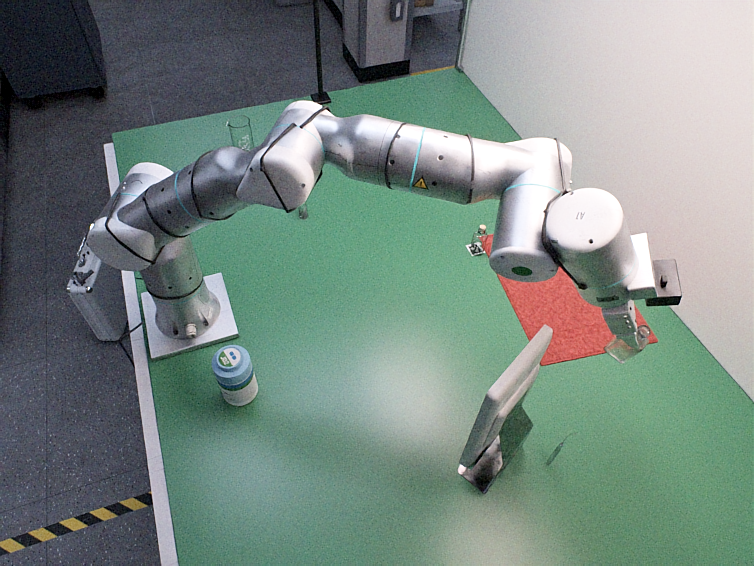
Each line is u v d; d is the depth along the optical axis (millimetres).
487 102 2030
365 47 3523
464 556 1078
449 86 2089
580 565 1074
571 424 1254
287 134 840
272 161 802
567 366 1347
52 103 3465
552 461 1199
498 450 1209
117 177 1733
